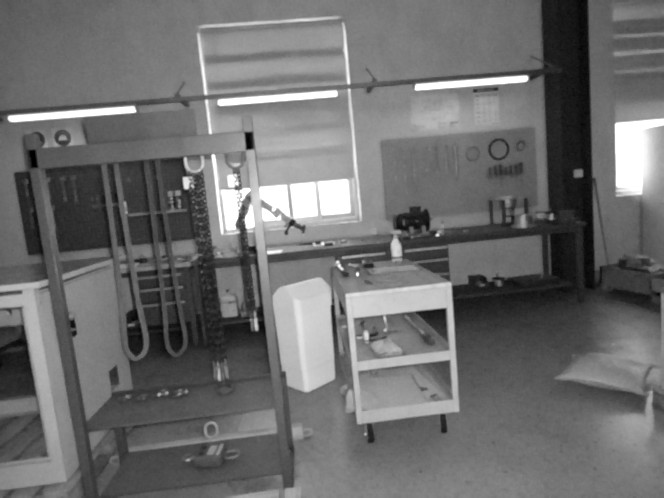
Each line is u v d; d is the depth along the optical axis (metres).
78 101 4.792
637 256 4.990
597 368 2.787
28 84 4.734
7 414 2.949
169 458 2.258
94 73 4.774
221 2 4.796
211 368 3.795
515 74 4.656
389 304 2.285
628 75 5.281
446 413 2.432
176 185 4.942
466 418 2.592
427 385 2.633
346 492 2.043
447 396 2.476
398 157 5.101
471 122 5.147
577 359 2.967
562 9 4.933
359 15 4.921
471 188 5.206
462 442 2.354
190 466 2.170
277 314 3.197
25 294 2.017
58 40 4.711
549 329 3.976
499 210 5.287
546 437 2.328
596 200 5.368
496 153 5.184
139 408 2.125
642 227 5.451
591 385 2.780
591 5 5.109
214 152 1.840
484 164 5.187
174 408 2.089
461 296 4.725
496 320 4.379
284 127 5.037
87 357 2.440
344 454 2.346
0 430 2.965
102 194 4.915
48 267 1.838
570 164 5.133
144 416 2.035
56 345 2.155
